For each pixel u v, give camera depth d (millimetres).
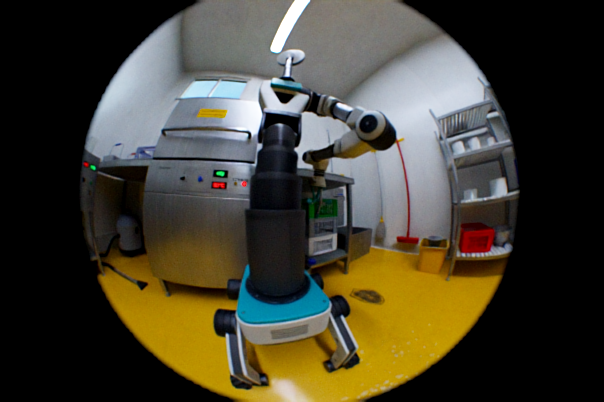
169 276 259
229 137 526
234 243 482
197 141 439
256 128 601
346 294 553
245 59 981
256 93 1348
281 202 245
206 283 364
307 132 1659
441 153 603
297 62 538
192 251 372
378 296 445
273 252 217
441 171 631
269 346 182
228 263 448
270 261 213
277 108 323
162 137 320
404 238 937
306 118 1697
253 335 105
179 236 351
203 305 309
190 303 272
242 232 509
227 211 490
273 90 352
